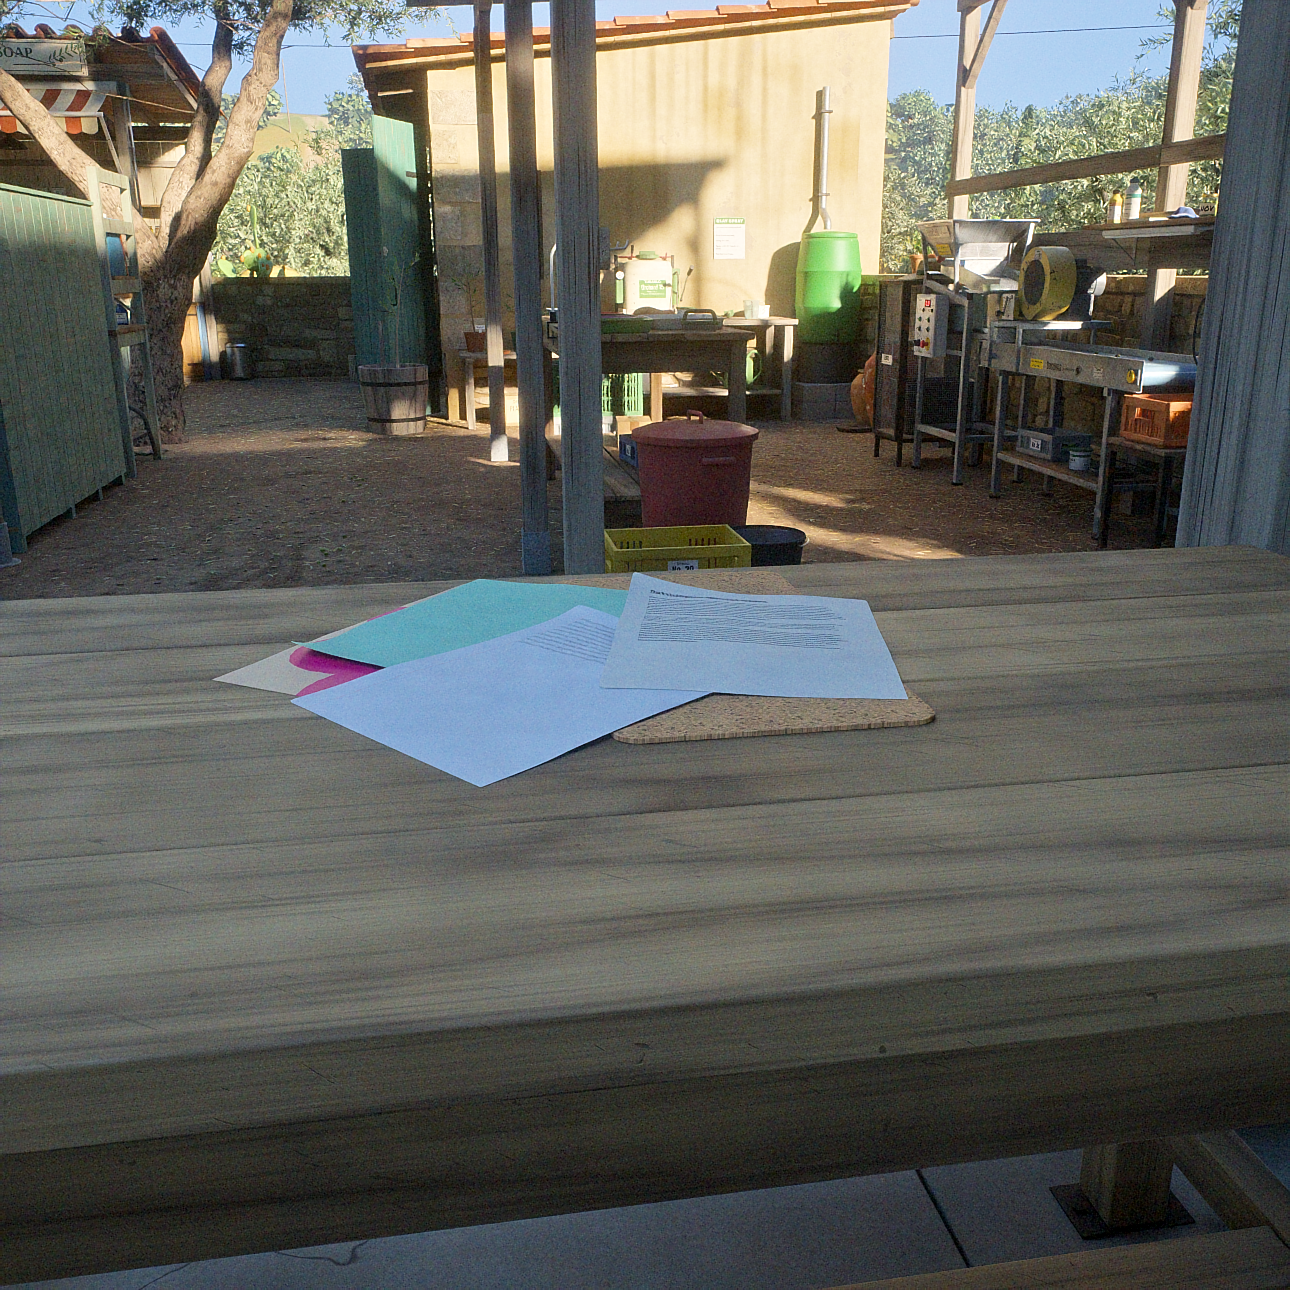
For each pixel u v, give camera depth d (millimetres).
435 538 5207
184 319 8171
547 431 6539
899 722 803
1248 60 1386
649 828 659
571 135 2617
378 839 648
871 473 6792
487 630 1008
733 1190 603
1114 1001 540
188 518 5653
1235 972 546
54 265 5546
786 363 8977
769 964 529
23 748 776
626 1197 593
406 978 520
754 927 559
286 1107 486
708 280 9330
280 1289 1364
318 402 10660
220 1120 483
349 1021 491
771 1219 1460
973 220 6143
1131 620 1042
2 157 12117
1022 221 6188
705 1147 592
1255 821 663
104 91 10070
